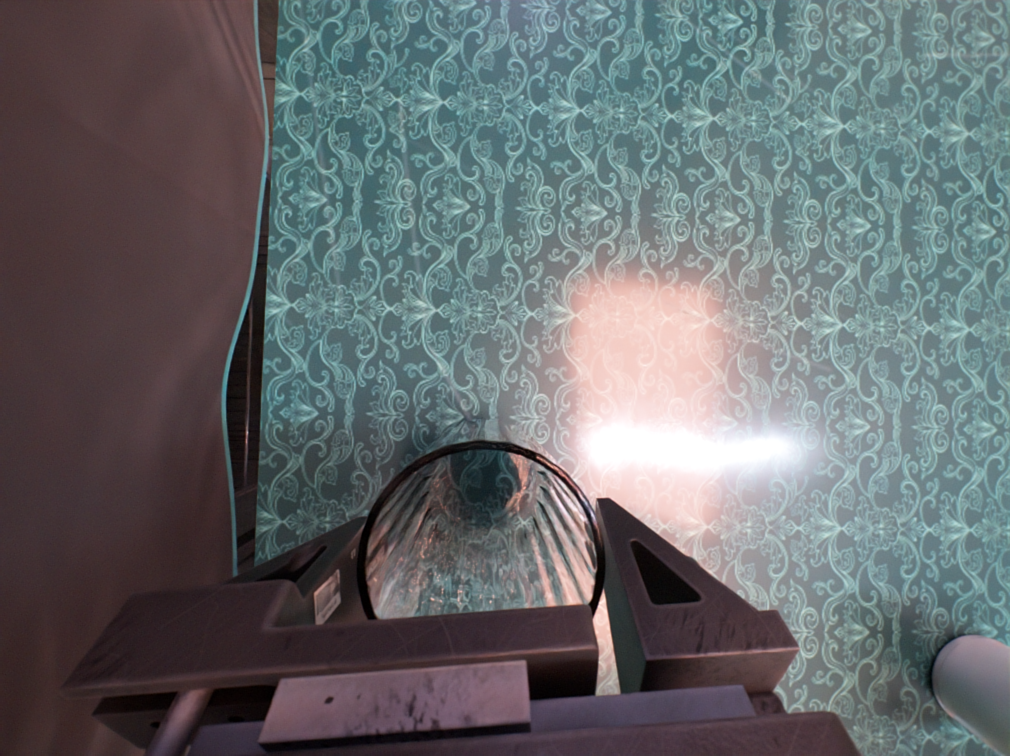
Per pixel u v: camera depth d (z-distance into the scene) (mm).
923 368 220
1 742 103
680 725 56
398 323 207
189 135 155
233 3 187
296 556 103
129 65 129
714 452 213
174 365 167
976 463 220
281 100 207
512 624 69
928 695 215
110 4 121
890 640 215
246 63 192
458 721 60
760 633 87
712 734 55
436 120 211
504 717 60
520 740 56
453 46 212
